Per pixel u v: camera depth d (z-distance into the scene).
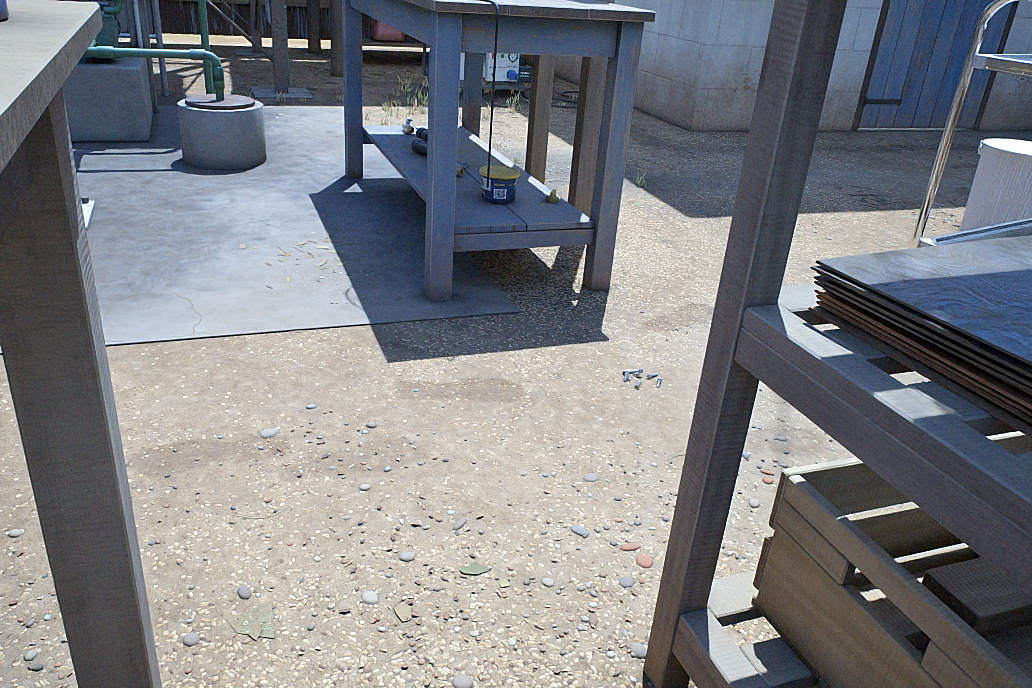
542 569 1.260
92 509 0.664
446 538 1.310
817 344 0.749
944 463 0.608
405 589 1.200
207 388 1.678
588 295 2.283
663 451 1.587
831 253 2.783
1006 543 0.565
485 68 5.127
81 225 0.603
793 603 0.943
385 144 2.885
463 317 2.088
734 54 4.482
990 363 0.640
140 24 3.819
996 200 2.969
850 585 0.868
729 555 1.321
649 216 3.025
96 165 3.087
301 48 6.610
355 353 1.865
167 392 1.652
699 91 4.507
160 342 1.845
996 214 2.981
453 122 1.963
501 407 1.694
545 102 2.882
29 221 0.555
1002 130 5.405
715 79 4.509
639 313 2.194
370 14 2.597
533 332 2.037
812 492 0.904
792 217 0.791
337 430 1.571
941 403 0.661
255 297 2.094
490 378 1.804
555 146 3.989
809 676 0.929
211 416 1.583
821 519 0.885
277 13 4.524
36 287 0.575
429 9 1.964
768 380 0.795
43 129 0.534
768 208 0.776
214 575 1.198
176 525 1.291
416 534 1.313
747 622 1.190
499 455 1.534
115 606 0.711
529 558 1.281
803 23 0.703
